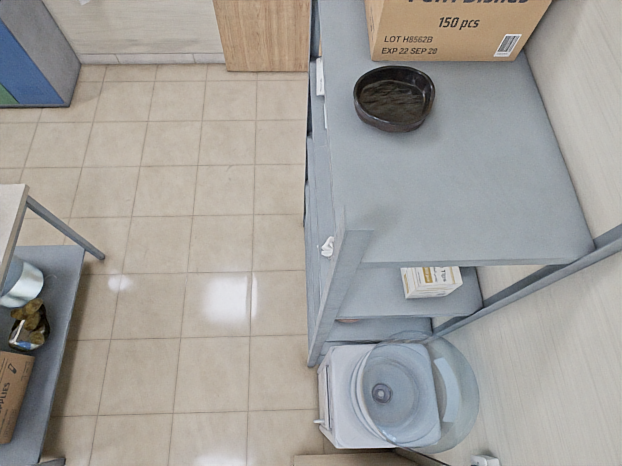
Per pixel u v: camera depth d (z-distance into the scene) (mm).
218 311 2287
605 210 598
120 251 2433
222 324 2256
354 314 964
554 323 721
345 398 1216
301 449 1999
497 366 929
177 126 2840
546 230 621
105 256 2418
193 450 1991
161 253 2431
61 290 2141
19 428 1861
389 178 657
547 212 635
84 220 2517
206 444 2003
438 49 746
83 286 2337
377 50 747
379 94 714
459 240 612
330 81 745
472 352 1059
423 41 729
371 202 638
